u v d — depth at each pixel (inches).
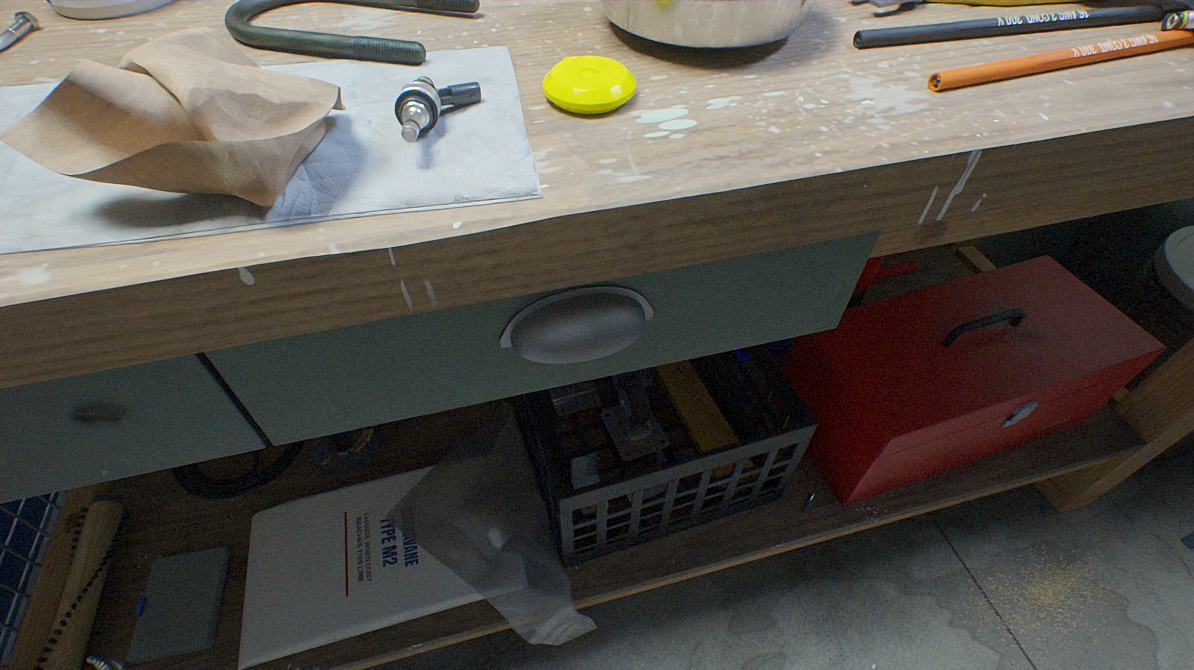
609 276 11.40
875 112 12.32
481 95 12.47
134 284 8.93
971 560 42.07
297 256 9.33
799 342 34.28
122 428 13.88
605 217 10.33
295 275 9.55
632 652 38.07
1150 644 38.49
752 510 34.03
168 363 12.85
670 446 36.80
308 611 29.36
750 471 30.17
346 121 11.81
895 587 40.82
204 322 9.75
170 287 9.12
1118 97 12.79
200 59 9.19
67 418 13.24
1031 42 14.65
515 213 10.01
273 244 9.45
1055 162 12.35
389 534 31.85
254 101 9.33
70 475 14.57
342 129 11.60
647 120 12.01
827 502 34.37
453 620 30.06
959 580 41.15
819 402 33.84
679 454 36.43
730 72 13.51
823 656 37.96
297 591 30.00
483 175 10.53
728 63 13.82
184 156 8.74
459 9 15.29
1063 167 12.54
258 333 10.21
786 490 34.86
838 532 33.86
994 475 35.56
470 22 15.33
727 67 13.68
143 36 14.68
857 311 34.33
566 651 38.10
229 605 30.50
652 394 39.43
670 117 12.09
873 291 46.01
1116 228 56.66
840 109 12.40
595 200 10.26
